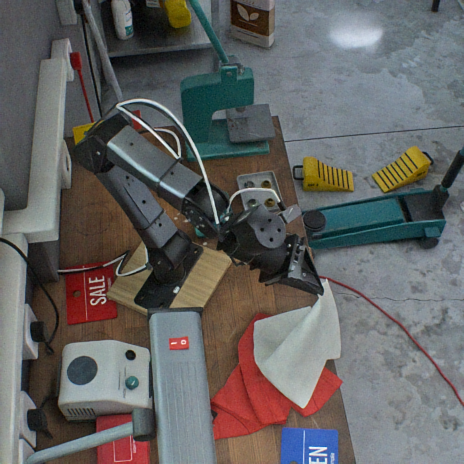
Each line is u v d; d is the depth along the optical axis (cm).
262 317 140.3
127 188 124.6
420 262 262.1
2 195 119.8
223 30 348.6
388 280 257.4
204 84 153.0
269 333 137.7
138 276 145.8
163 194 114.2
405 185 285.3
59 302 144.1
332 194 282.6
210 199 111.6
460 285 255.6
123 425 77.4
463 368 235.0
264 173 163.3
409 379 233.0
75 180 164.4
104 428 121.4
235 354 136.7
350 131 304.3
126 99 318.1
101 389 119.3
